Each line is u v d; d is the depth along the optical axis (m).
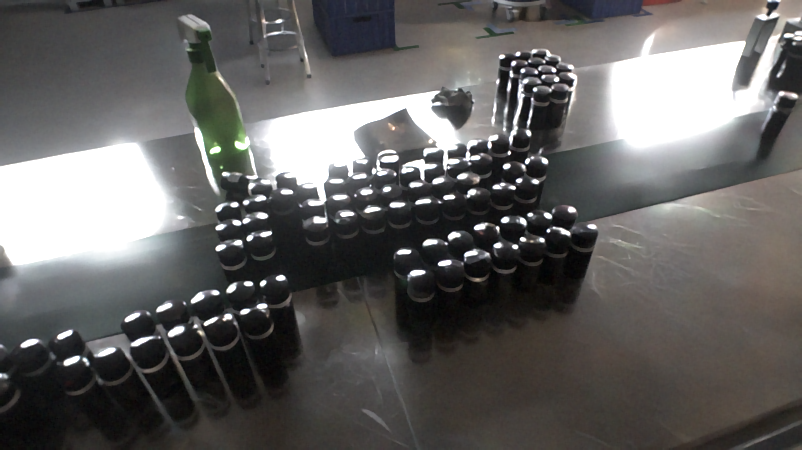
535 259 0.590
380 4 2.997
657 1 3.692
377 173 0.696
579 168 0.817
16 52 3.288
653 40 3.220
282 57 3.115
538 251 0.582
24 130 2.544
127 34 3.459
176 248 0.697
